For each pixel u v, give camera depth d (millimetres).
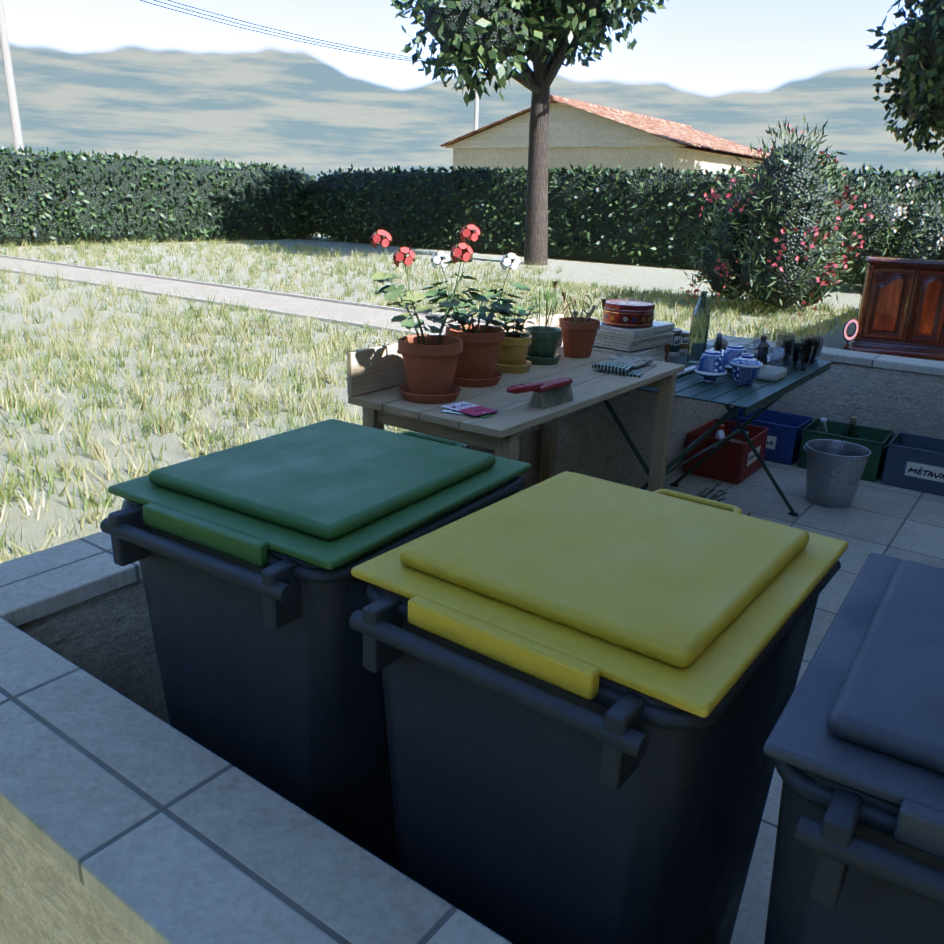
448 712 1046
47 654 1420
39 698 1299
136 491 1321
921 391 4359
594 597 965
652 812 892
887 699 783
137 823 1050
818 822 704
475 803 1065
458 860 1123
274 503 1223
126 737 1213
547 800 981
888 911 734
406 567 1083
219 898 943
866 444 4288
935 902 650
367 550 1152
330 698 1210
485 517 1196
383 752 1351
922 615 948
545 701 867
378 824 1398
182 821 1056
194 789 1113
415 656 971
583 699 899
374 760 1333
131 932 983
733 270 10914
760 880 1746
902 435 4447
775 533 1172
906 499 4078
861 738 744
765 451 4616
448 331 2306
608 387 2379
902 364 4367
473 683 923
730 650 907
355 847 1023
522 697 881
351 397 2170
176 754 1181
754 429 4491
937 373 4280
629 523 1191
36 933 1198
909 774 717
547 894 1030
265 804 1090
